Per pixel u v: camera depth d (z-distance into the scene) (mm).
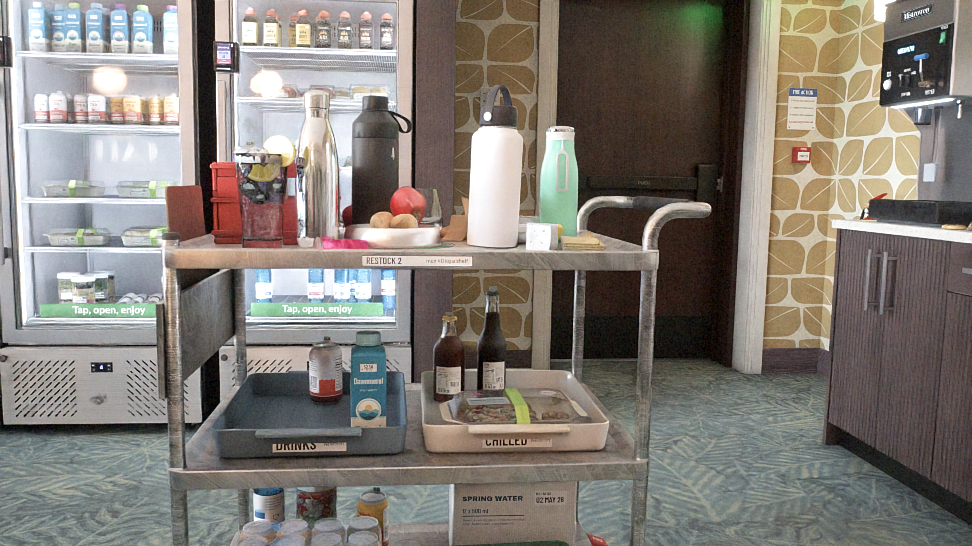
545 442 1322
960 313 2351
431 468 1231
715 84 4434
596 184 4333
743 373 4285
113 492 2530
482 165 1336
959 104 2583
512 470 1245
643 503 1281
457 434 1307
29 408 3018
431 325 3148
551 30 3956
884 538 2287
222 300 1559
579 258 1217
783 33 4096
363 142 1443
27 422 3024
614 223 4465
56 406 3028
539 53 3957
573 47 4328
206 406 3173
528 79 3986
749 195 4205
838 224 2986
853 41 3997
